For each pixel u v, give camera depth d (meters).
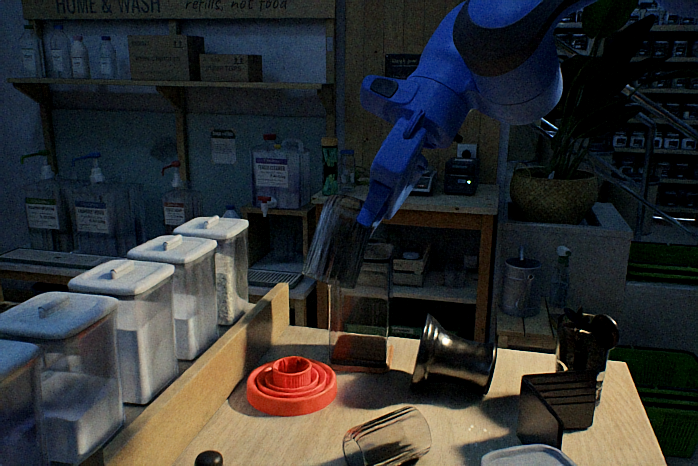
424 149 2.788
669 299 2.419
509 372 1.026
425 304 2.922
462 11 0.633
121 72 3.047
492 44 0.608
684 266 2.427
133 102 3.076
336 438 0.840
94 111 3.112
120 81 2.788
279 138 2.925
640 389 2.122
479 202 2.393
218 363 0.894
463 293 2.505
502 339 2.195
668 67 5.396
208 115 2.976
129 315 0.872
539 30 0.600
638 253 2.755
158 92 2.810
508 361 1.065
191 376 0.822
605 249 2.425
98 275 0.862
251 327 1.009
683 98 5.434
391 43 2.698
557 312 2.348
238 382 0.972
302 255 3.008
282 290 1.147
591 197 2.528
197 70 2.793
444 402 0.933
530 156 4.305
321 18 2.754
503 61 0.616
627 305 2.463
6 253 2.924
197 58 2.785
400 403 0.928
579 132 2.500
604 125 2.457
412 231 2.921
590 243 2.432
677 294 2.403
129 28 2.976
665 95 5.460
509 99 0.678
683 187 5.627
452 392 0.961
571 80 2.299
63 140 3.199
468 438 0.843
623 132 5.453
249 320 1.003
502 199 2.783
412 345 1.121
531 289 2.277
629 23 5.142
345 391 0.961
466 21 0.621
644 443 0.837
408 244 2.823
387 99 0.718
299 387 0.928
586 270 2.464
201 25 2.890
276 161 2.629
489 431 0.860
